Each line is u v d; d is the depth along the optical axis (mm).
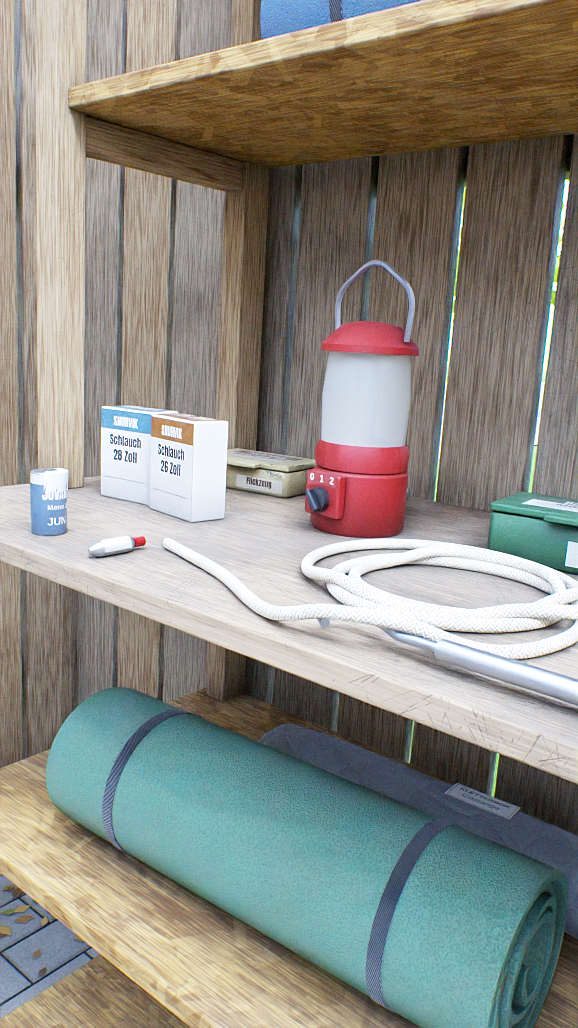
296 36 693
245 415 1207
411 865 669
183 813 782
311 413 1191
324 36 675
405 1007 648
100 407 1501
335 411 815
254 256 1162
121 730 870
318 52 682
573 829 1008
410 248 1053
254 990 718
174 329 1352
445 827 710
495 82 729
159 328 1374
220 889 754
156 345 1384
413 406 1080
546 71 693
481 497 1033
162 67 798
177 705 1263
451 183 1006
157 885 848
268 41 713
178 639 1444
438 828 704
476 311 1006
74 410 975
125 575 653
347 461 812
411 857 674
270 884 715
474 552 725
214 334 1295
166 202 1326
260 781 775
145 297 1387
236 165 1111
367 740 1200
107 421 937
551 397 958
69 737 890
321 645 527
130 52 1336
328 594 635
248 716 1240
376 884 668
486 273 991
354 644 532
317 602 614
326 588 650
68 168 911
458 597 646
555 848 809
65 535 768
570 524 713
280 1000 708
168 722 871
